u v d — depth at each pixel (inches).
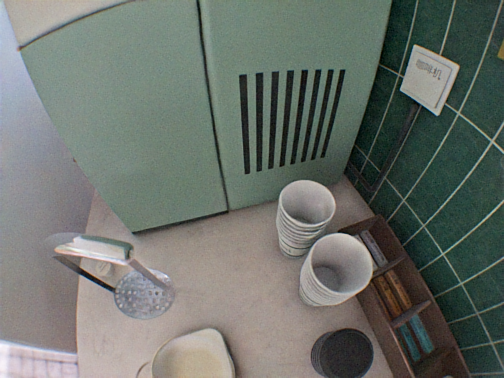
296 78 10.59
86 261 14.74
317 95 11.71
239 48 8.65
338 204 18.79
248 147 13.23
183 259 15.45
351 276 10.47
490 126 6.38
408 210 13.66
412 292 11.97
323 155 15.86
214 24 7.51
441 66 7.87
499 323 5.65
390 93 12.72
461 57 6.66
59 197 17.27
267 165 14.95
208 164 13.31
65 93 7.15
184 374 9.60
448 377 6.82
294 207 14.13
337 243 10.63
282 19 8.02
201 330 10.12
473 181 8.08
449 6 5.77
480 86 6.25
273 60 9.52
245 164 14.22
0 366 20.36
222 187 15.28
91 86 7.53
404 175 13.49
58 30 5.10
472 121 7.38
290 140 13.84
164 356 9.66
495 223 6.81
